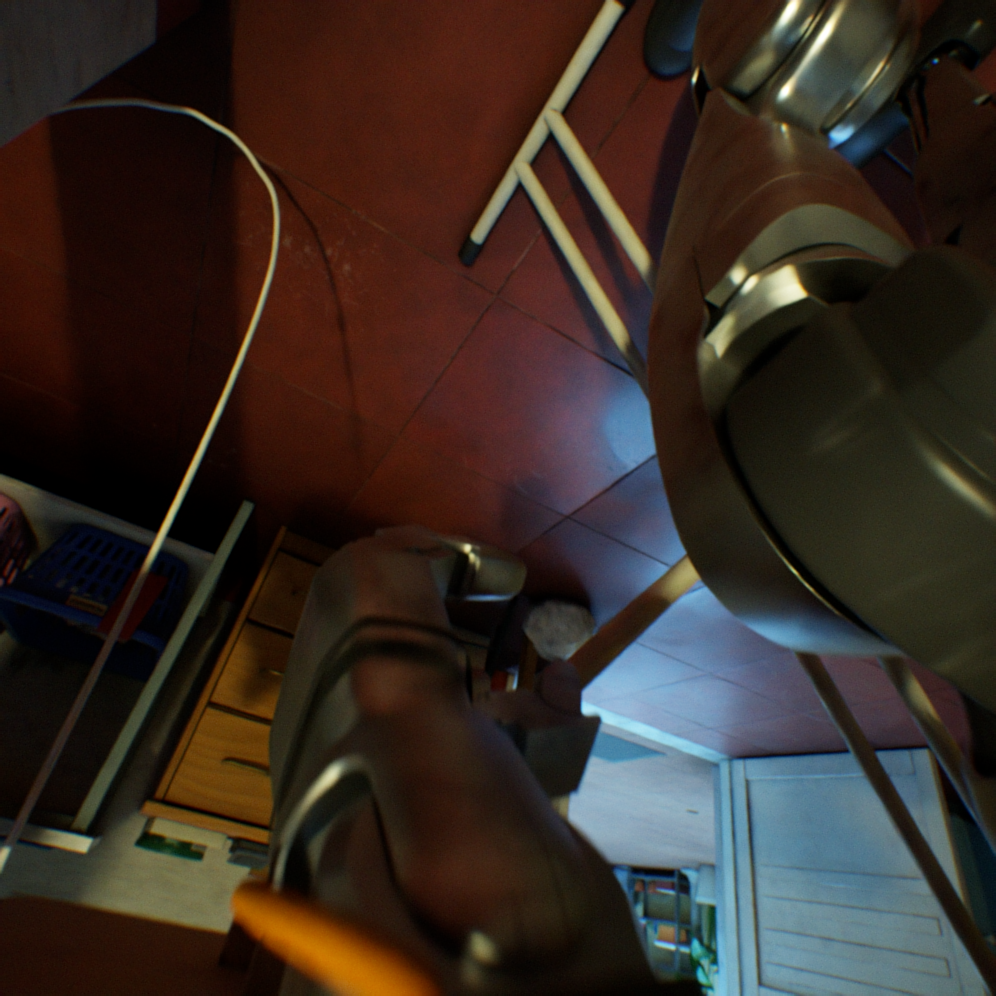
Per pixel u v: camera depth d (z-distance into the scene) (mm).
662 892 7028
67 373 1338
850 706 2006
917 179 504
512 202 819
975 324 123
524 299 943
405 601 166
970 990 1770
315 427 1323
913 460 129
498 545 1590
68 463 1683
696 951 5406
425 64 703
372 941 71
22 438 1617
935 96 544
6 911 284
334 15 680
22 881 1501
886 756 2238
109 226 985
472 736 123
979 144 453
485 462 1307
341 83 738
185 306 1100
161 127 829
